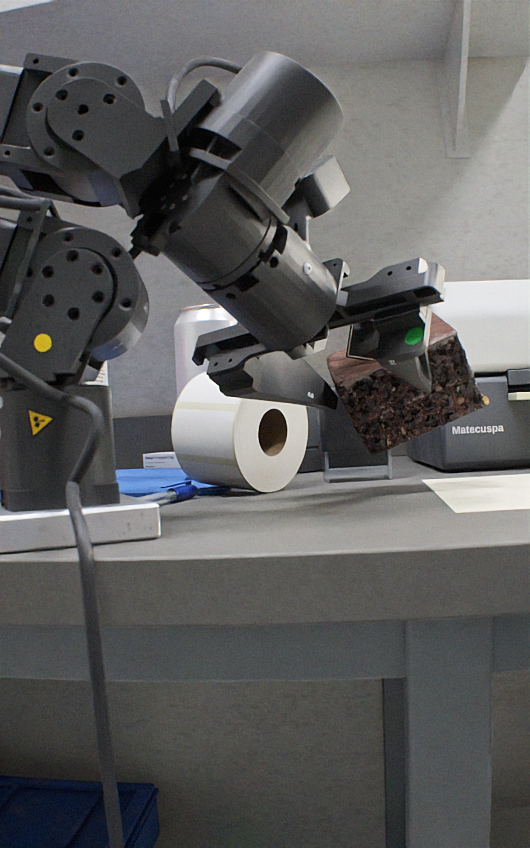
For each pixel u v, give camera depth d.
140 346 1.028
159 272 1.023
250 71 0.365
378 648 0.347
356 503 0.468
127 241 1.027
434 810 0.341
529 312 0.644
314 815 1.019
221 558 0.309
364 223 0.989
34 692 1.062
